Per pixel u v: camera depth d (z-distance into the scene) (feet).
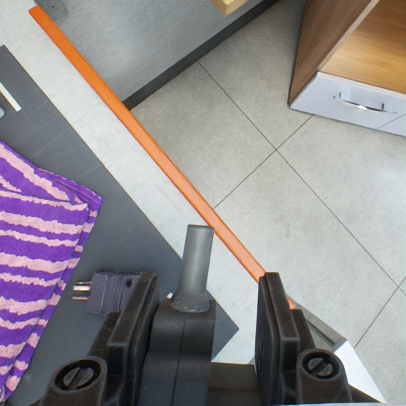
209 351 0.357
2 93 1.295
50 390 0.257
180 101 4.098
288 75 4.482
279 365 0.318
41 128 1.287
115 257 1.214
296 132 4.276
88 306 1.075
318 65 3.217
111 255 1.213
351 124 4.458
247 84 4.331
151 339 0.353
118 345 0.296
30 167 1.185
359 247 4.020
